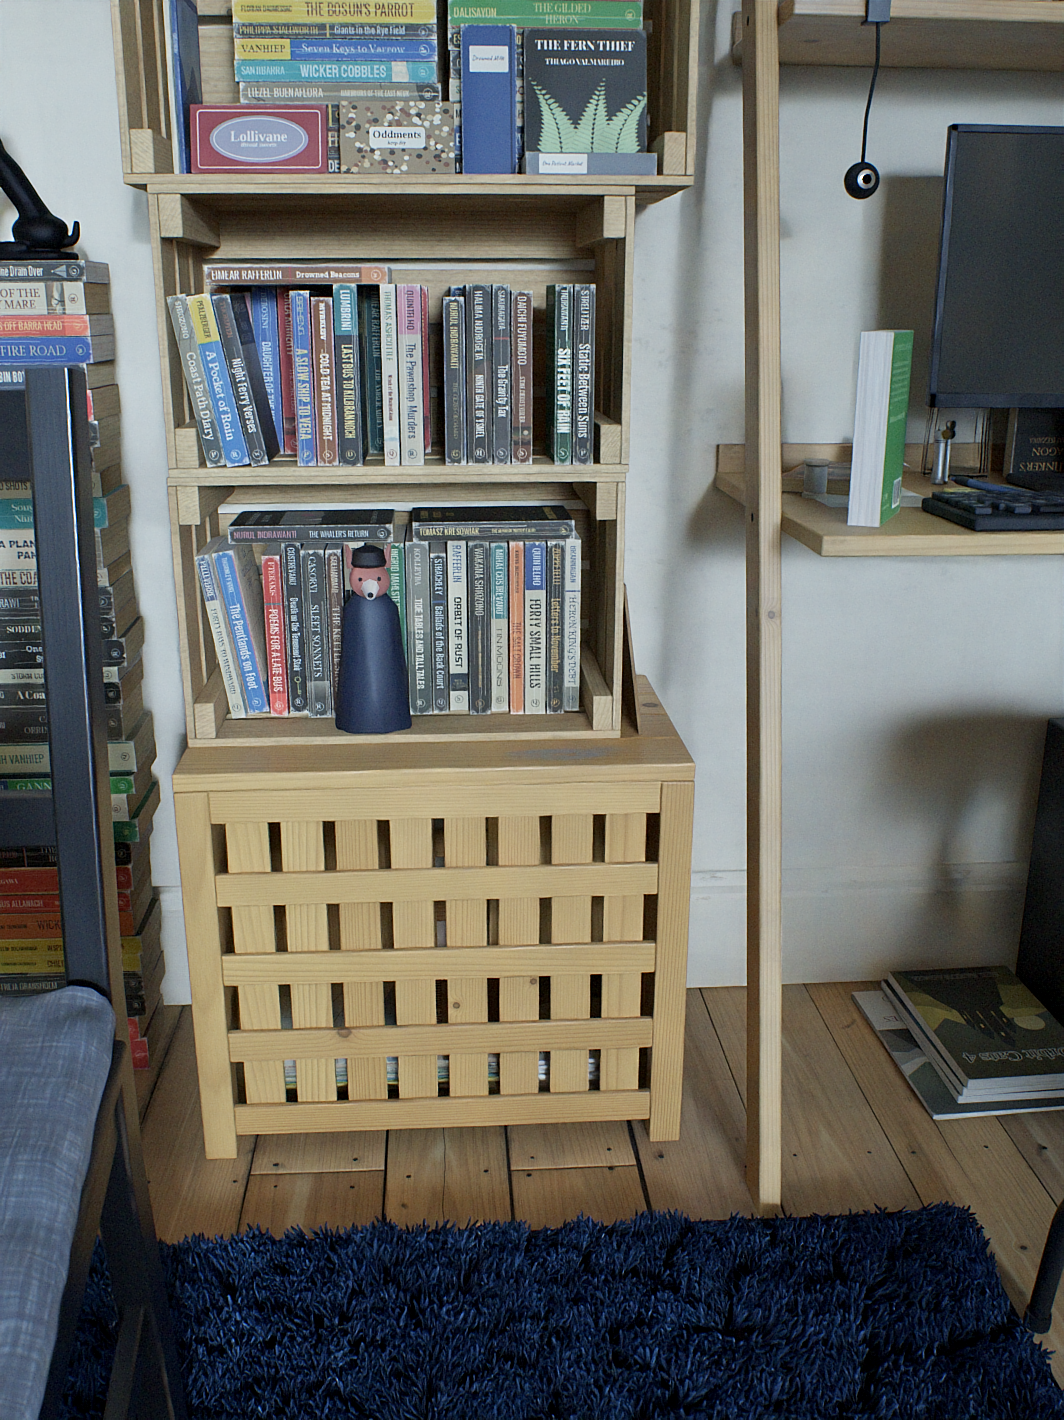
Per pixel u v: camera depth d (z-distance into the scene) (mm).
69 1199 646
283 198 1281
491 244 1479
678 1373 1112
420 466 1309
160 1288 966
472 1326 1174
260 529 1391
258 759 1344
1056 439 1544
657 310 1547
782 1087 1572
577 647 1457
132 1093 898
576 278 1497
